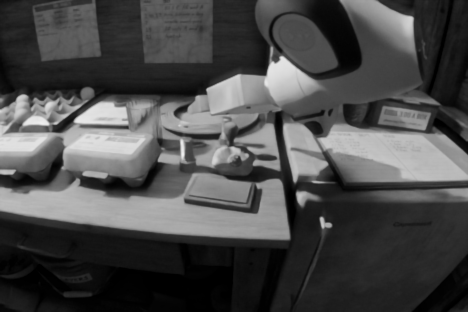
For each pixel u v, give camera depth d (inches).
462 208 17.57
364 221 18.52
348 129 26.45
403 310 27.38
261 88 14.44
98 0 27.86
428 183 18.02
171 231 14.37
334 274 22.47
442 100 31.01
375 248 20.27
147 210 15.70
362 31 8.35
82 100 29.66
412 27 8.12
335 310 26.77
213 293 32.35
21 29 29.54
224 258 17.49
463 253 20.86
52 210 15.10
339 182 18.38
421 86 32.30
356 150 21.52
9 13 28.13
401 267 21.88
